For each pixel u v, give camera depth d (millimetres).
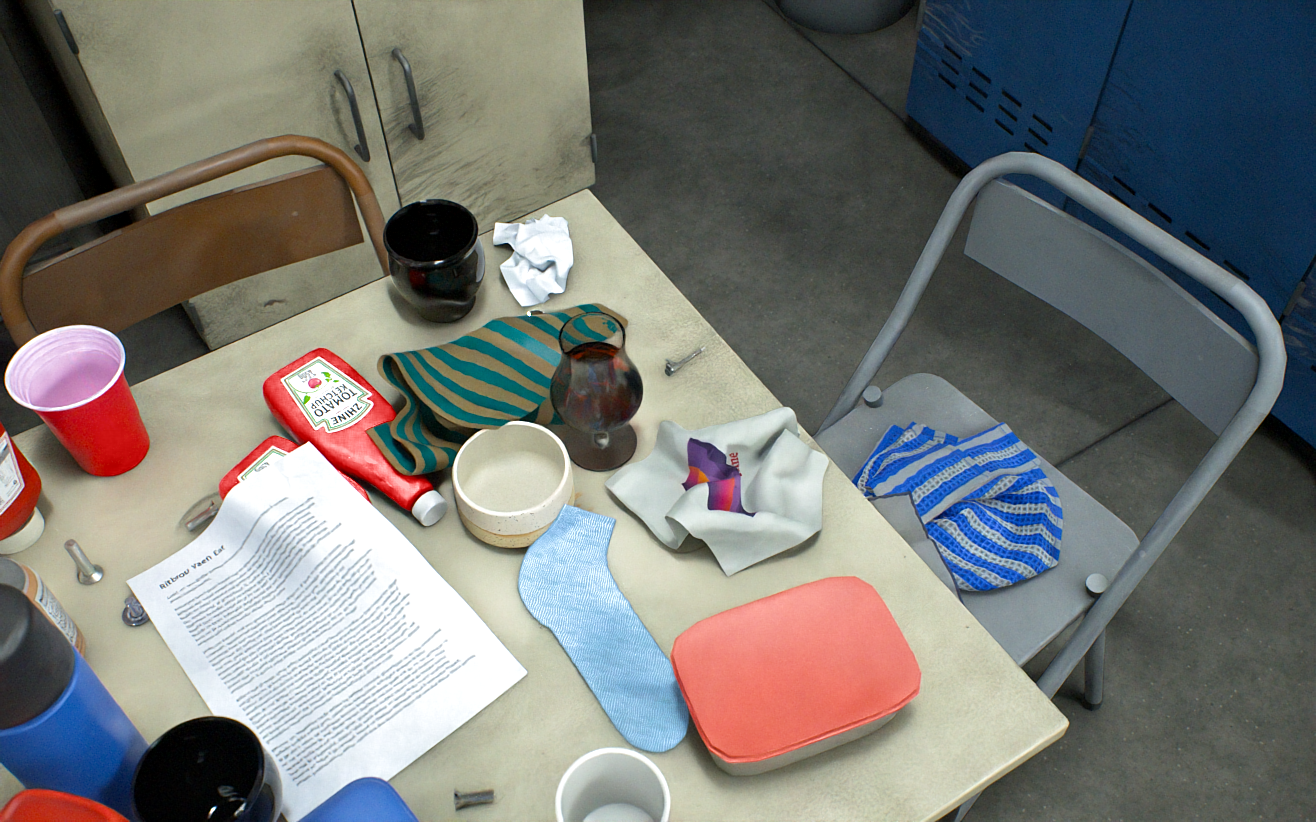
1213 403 1356
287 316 2252
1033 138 2243
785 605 1052
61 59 2016
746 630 1039
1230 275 1277
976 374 2230
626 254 1381
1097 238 1382
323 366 1228
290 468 1158
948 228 1481
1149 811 1771
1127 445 2134
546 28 2139
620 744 1049
